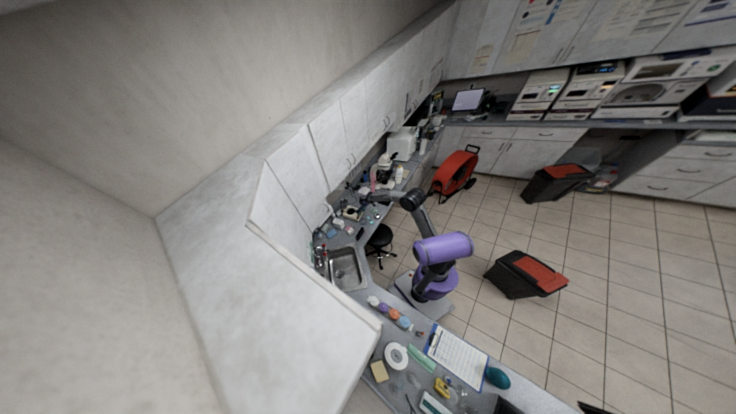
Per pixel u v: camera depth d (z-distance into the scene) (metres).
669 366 1.282
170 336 0.331
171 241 0.652
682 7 1.279
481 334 1.694
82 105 0.580
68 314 0.242
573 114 1.803
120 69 0.609
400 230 2.668
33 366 0.179
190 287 0.473
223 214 0.654
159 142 0.753
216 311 0.399
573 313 1.590
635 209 1.917
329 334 0.299
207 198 0.783
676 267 1.566
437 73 2.214
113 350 0.243
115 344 0.251
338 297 0.333
